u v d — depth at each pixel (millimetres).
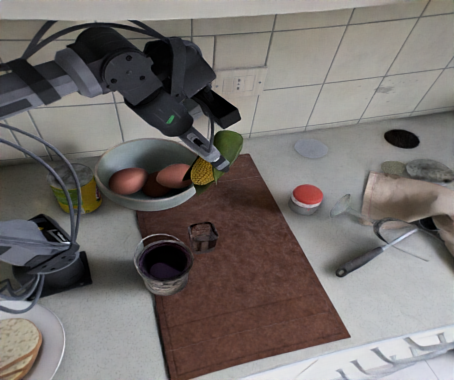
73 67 394
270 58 824
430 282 768
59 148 884
